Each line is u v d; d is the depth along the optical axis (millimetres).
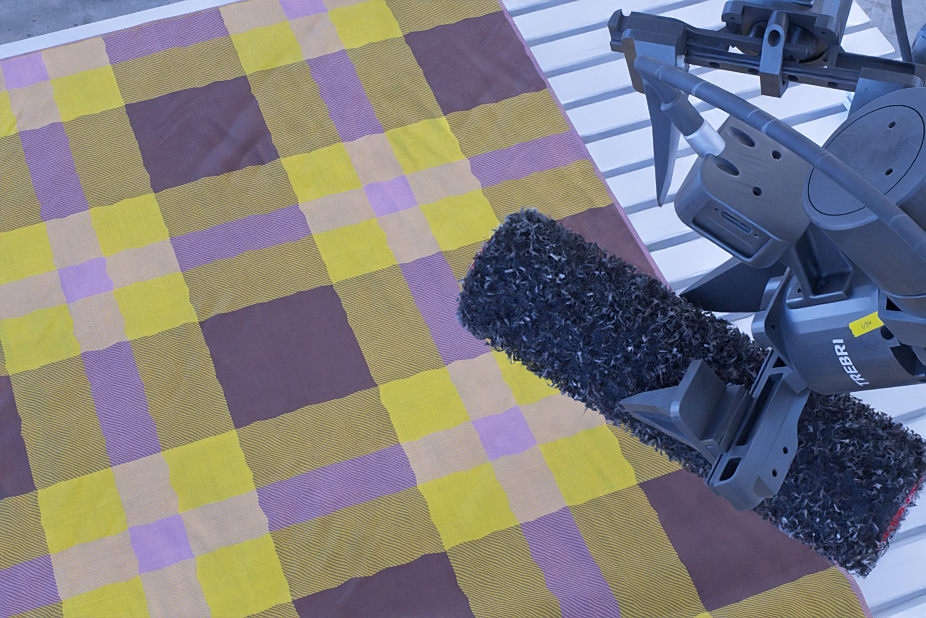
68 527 969
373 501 980
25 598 938
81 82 1226
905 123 539
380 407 1025
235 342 1061
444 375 1042
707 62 786
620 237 1118
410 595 938
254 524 970
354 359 1051
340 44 1252
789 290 632
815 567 947
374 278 1096
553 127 1190
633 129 1201
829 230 539
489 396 1030
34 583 945
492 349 1055
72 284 1095
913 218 521
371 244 1116
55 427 1017
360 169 1163
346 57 1242
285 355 1053
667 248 1113
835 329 609
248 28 1265
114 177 1160
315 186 1153
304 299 1084
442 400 1029
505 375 1041
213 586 943
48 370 1047
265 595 938
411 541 961
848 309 603
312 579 945
